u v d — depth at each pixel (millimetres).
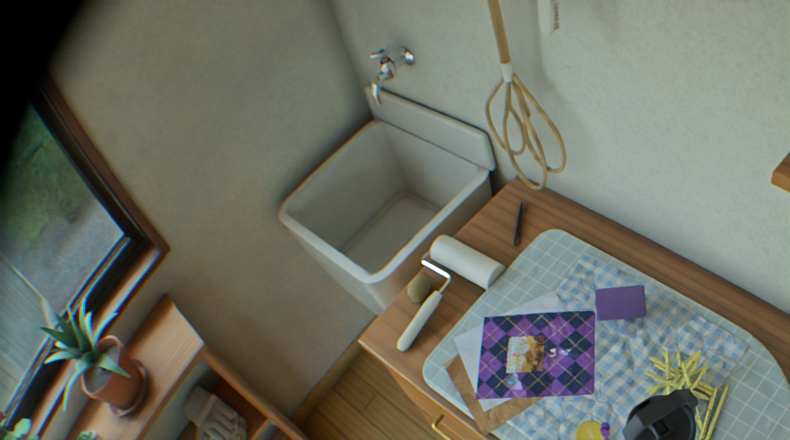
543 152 1168
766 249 1117
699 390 1120
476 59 1111
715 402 1112
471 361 1133
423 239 1310
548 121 1084
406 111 1378
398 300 1229
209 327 1379
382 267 1587
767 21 729
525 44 1006
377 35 1210
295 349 1738
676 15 796
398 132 1484
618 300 1131
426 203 1681
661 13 806
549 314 1175
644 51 886
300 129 1346
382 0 1089
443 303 1226
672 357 1147
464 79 1188
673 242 1263
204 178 1148
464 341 1151
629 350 1151
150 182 1003
